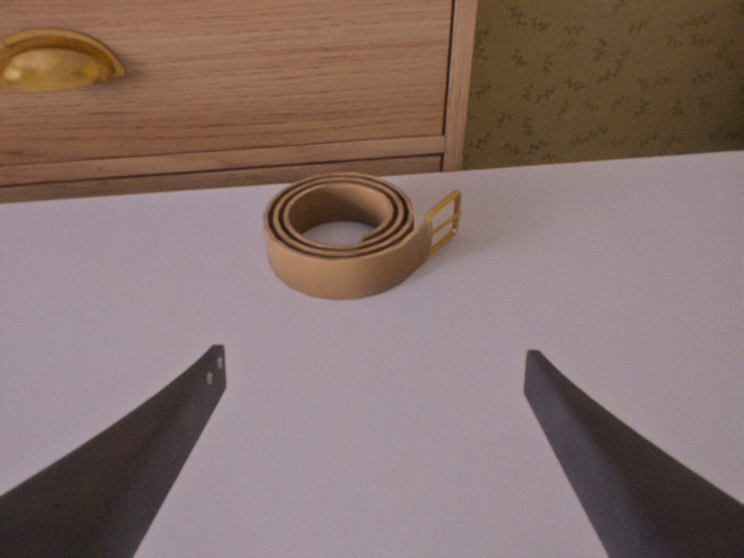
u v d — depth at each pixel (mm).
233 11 462
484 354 331
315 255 355
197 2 455
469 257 394
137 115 507
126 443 115
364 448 288
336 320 353
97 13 453
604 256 392
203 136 525
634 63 962
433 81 514
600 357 327
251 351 336
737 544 87
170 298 371
